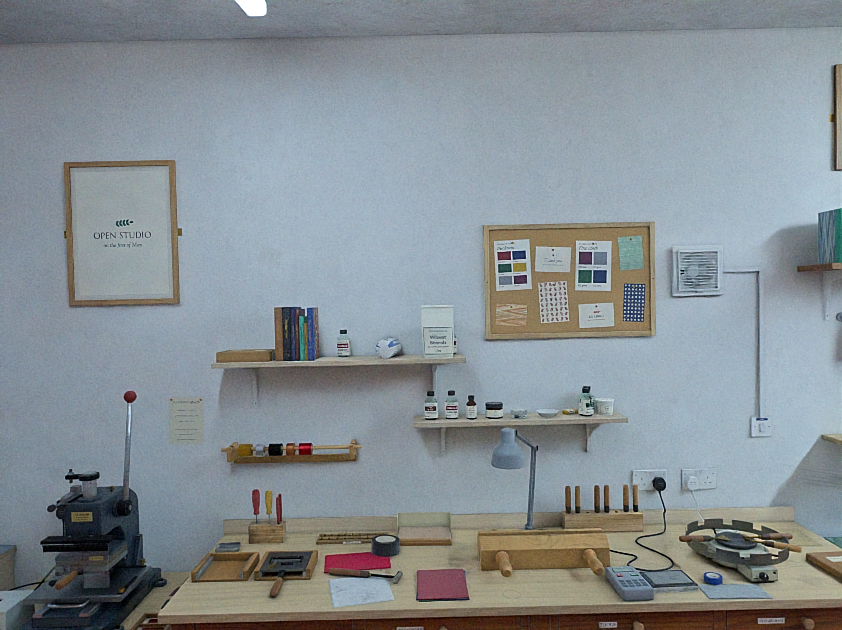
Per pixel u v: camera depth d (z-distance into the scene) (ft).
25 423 8.495
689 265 8.583
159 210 8.396
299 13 7.337
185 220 8.432
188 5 6.970
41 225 8.423
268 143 8.410
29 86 8.372
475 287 8.478
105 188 8.384
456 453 8.538
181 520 8.543
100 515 7.235
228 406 8.504
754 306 8.505
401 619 6.399
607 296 8.451
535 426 8.534
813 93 8.431
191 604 6.477
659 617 6.413
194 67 8.377
